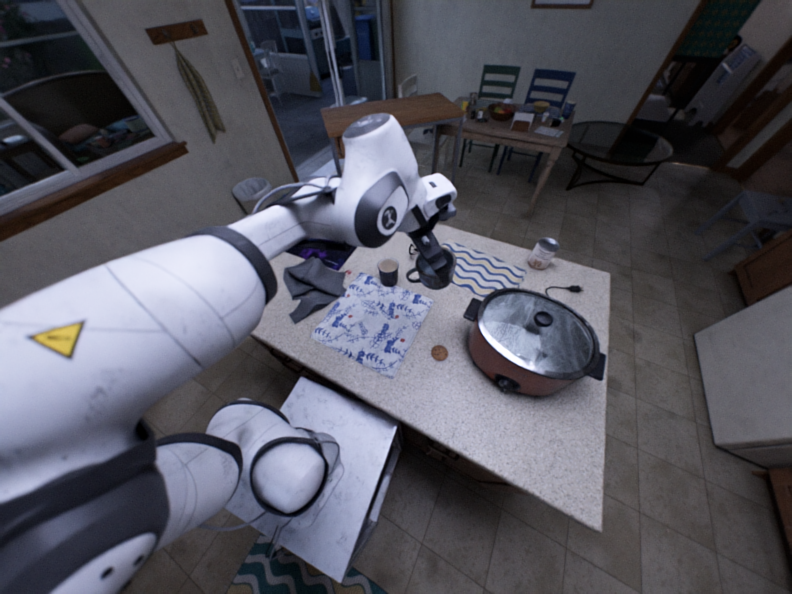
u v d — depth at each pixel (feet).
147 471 0.625
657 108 12.241
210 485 1.048
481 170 10.666
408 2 10.670
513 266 3.310
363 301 3.061
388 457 4.598
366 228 1.068
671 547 3.785
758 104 11.621
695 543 3.801
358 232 1.076
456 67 11.508
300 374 4.729
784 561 3.656
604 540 3.856
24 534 0.457
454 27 10.570
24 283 4.775
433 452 3.853
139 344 0.544
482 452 2.093
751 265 6.197
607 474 4.343
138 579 3.763
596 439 2.122
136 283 0.565
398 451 4.265
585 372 1.884
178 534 0.958
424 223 1.435
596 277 3.175
